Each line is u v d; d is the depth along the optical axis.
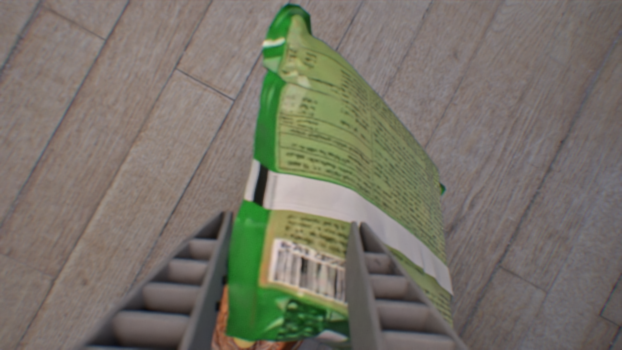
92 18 0.373
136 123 0.379
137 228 0.382
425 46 0.404
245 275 0.131
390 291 0.114
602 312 0.430
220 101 0.386
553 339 0.426
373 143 0.185
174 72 0.381
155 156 0.382
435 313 0.102
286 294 0.132
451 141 0.409
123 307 0.095
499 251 0.417
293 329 0.133
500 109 0.413
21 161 0.371
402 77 0.402
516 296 0.420
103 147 0.377
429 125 0.406
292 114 0.161
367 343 0.100
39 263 0.375
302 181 0.149
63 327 0.378
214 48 0.384
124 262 0.382
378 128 0.193
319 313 0.136
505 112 0.413
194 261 0.112
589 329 0.429
